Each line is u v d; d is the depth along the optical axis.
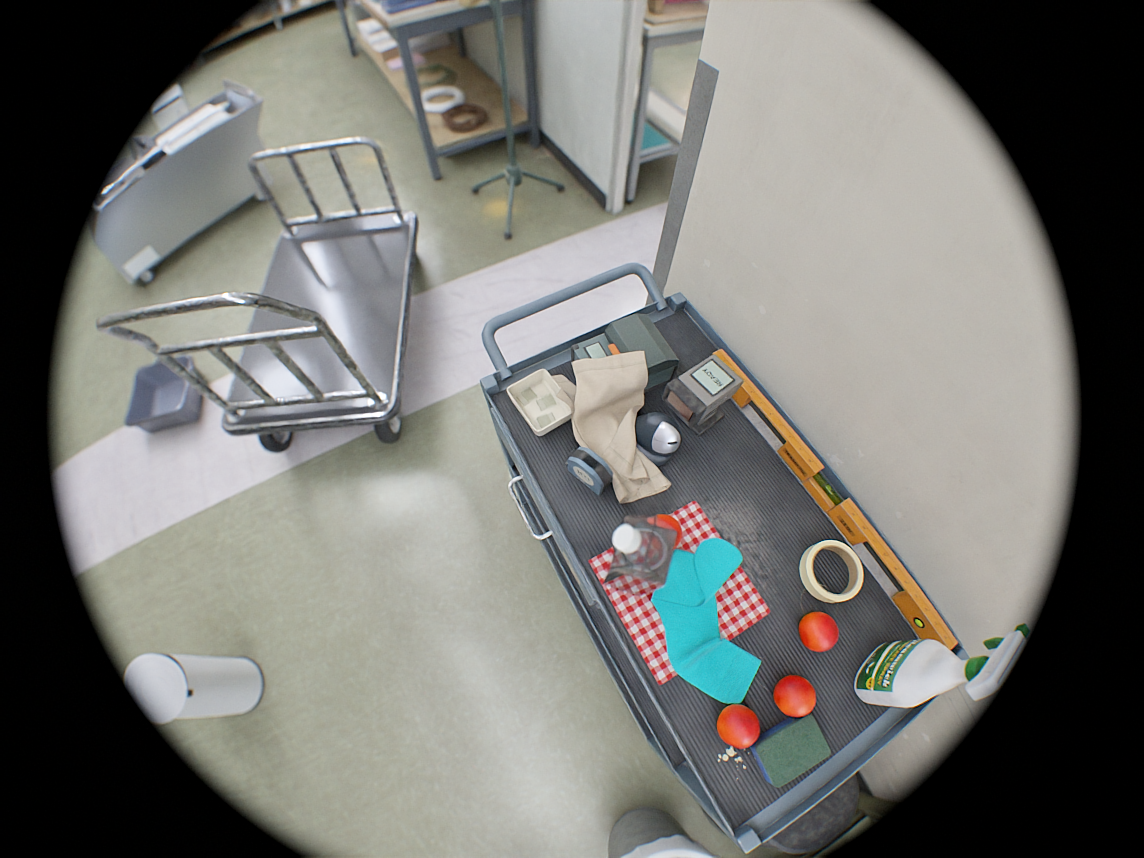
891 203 0.493
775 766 0.534
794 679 0.574
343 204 2.467
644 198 2.452
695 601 0.662
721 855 1.116
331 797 1.191
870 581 0.675
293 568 1.528
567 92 2.170
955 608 0.639
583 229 2.330
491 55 2.745
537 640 1.426
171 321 2.083
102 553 1.522
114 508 1.615
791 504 0.738
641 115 1.978
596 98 1.978
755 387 0.781
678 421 0.813
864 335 0.618
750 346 0.866
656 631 0.648
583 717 1.318
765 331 0.809
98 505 1.618
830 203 0.571
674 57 3.358
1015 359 0.431
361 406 1.503
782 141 0.591
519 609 1.471
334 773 1.226
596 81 1.912
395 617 1.457
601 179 2.288
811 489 0.731
